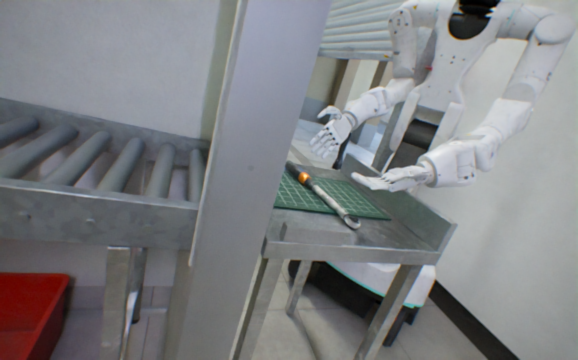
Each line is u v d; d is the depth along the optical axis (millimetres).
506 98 888
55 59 632
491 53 1387
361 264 1059
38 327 640
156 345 880
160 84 711
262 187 365
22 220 358
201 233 367
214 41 694
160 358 842
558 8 1154
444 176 638
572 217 1024
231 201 360
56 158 712
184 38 685
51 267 822
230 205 362
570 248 1017
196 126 777
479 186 1350
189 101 746
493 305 1222
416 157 1100
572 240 1015
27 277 753
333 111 892
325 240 484
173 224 425
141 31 656
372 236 571
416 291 1009
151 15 649
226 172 343
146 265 907
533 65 841
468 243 1360
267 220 388
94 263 855
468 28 952
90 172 748
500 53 1347
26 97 645
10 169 424
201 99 753
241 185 355
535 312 1084
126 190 794
